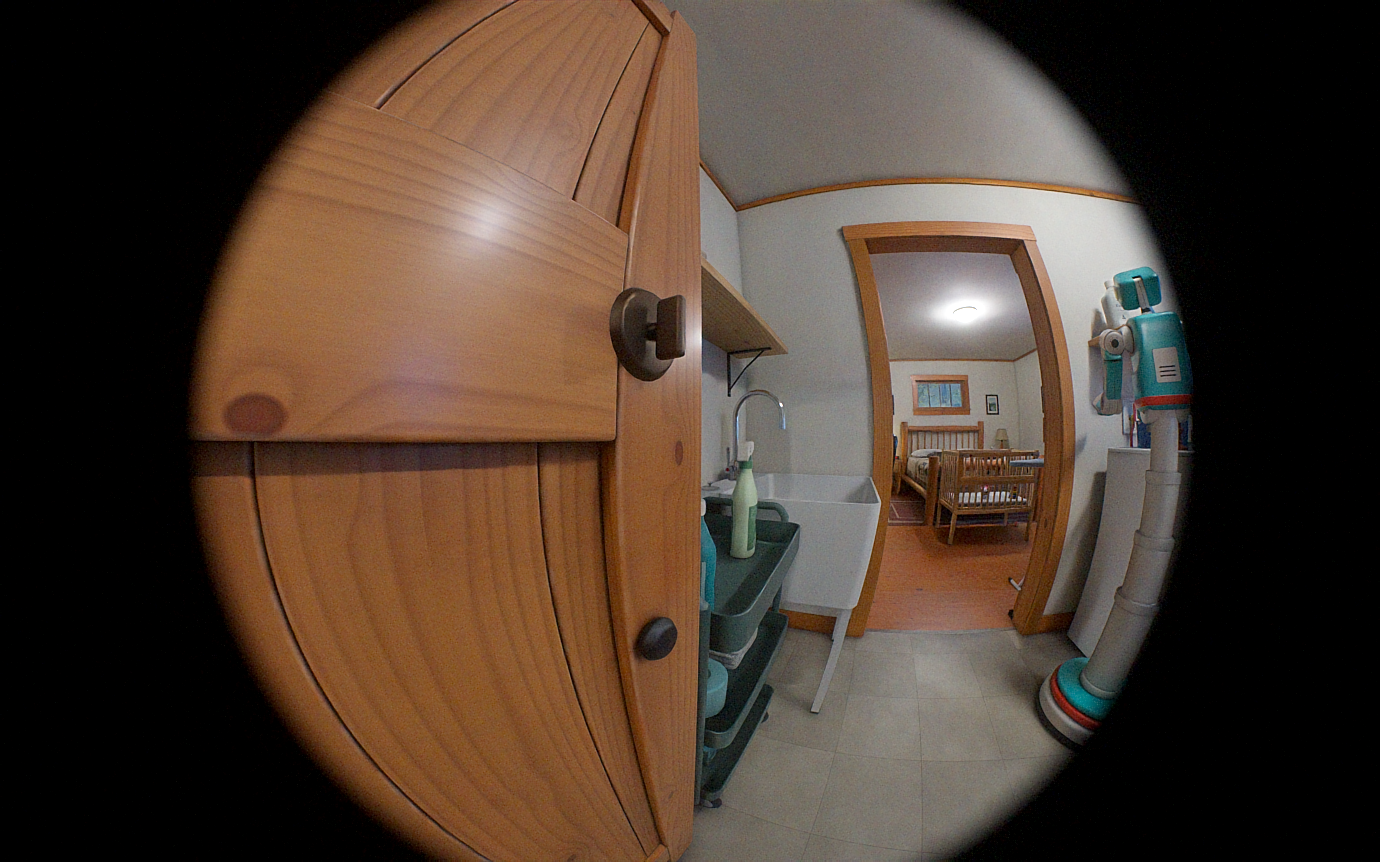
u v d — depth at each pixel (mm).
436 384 73
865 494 1099
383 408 56
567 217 112
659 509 181
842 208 1134
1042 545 611
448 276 70
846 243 1150
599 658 145
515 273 95
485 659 85
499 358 94
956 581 1267
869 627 1118
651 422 175
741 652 558
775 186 1241
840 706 655
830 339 1231
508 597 104
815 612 1216
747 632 321
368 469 58
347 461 51
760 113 736
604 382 143
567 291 119
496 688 84
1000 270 1262
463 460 94
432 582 74
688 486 210
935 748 309
